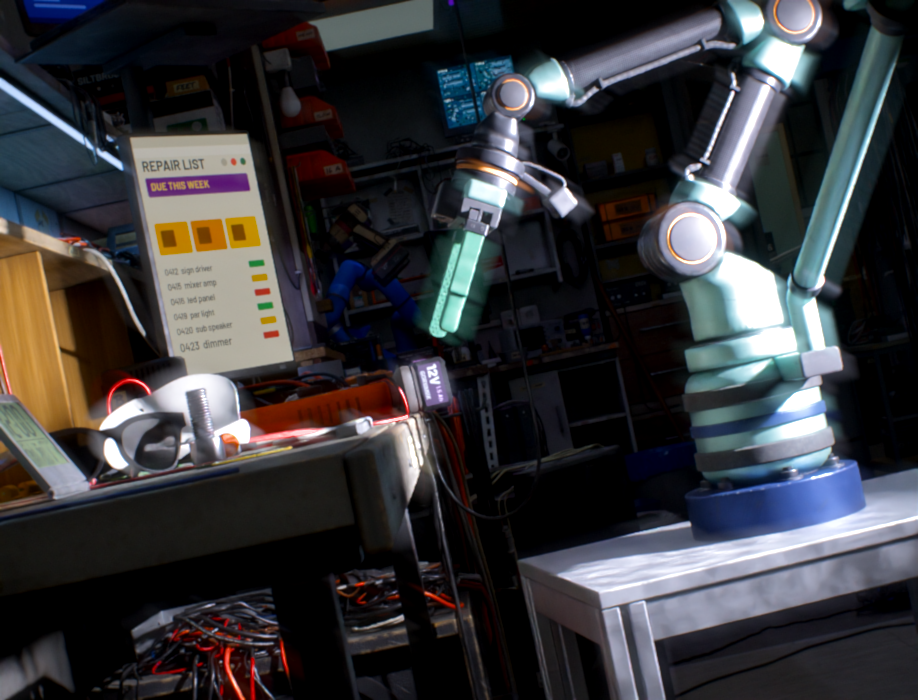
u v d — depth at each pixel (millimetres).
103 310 2387
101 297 2387
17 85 2462
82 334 2386
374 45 6974
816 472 1598
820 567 1451
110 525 791
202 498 791
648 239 1630
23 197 3470
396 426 1307
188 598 806
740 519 1573
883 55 1234
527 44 7474
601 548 1744
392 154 7339
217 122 3918
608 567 1573
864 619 4325
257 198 2442
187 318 2306
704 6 7586
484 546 3367
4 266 1927
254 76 4509
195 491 791
